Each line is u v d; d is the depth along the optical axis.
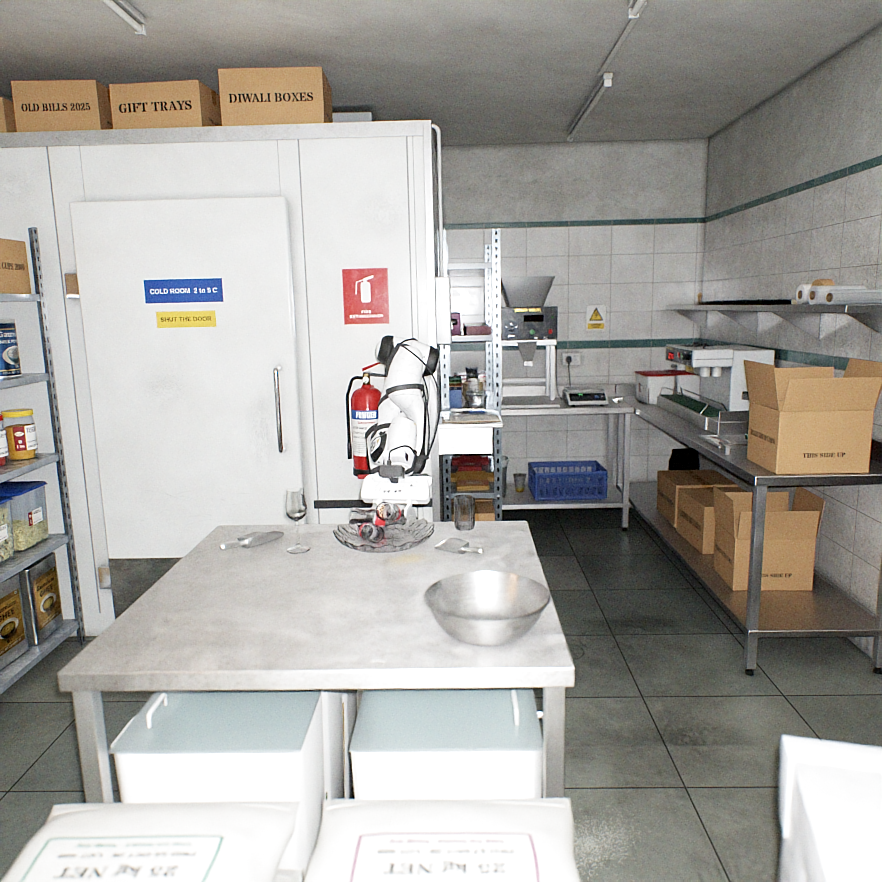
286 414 3.233
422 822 1.209
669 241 5.159
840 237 3.328
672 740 2.589
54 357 3.289
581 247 5.180
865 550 3.169
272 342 3.176
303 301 3.219
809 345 3.639
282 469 3.279
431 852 1.141
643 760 2.480
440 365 4.149
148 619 1.653
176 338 3.182
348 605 1.705
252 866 1.160
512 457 5.467
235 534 2.265
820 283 3.165
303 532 2.269
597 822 2.189
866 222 3.115
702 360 3.960
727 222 4.704
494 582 1.654
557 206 5.133
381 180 3.119
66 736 2.699
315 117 3.132
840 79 3.303
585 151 5.062
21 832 2.204
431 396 3.279
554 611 1.646
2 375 3.032
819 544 3.575
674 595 3.859
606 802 2.276
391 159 3.103
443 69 3.425
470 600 1.640
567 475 4.970
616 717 2.740
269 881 1.177
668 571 4.202
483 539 2.162
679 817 2.203
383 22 2.842
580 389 4.938
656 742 2.579
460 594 1.638
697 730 2.645
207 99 3.199
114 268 3.134
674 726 2.673
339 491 3.373
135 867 1.124
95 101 3.152
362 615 1.648
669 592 3.900
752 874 1.978
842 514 3.354
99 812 1.275
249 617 1.651
